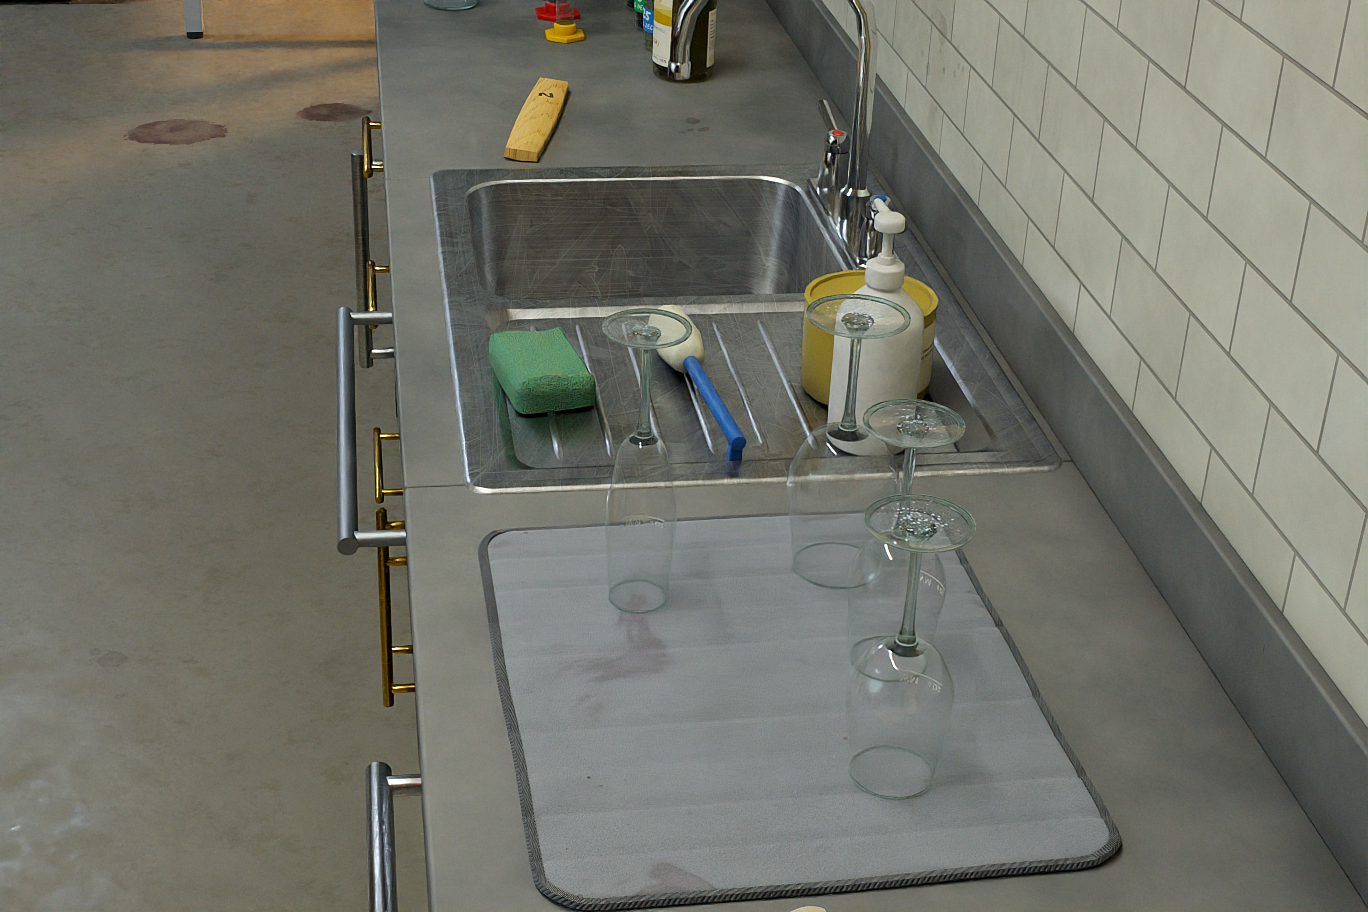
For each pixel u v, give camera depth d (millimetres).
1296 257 1331
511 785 1317
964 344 1941
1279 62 1343
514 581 1525
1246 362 1414
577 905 1209
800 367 1896
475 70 2635
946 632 1486
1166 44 1532
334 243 4417
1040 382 1817
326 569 3235
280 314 4082
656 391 1840
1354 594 1268
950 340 1947
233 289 4181
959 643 1474
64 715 2861
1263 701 1378
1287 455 1355
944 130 2129
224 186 4693
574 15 2852
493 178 2283
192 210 4555
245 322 4042
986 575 1572
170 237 4413
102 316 4041
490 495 1652
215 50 5602
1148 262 1585
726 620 1490
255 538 3310
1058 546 1615
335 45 5682
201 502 3406
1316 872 1269
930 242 2155
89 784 2726
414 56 2678
